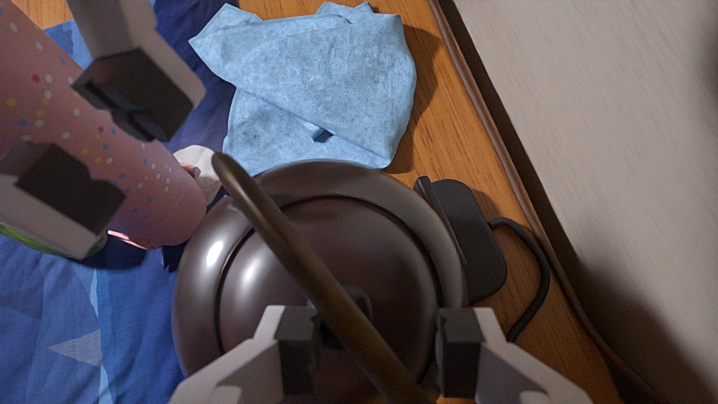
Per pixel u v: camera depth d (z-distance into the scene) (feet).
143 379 1.034
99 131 0.737
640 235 0.772
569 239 1.067
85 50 1.421
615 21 0.666
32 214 0.236
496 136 1.120
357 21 1.273
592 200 0.900
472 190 1.095
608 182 0.821
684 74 0.567
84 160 0.732
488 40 1.185
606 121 0.767
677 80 0.582
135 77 0.274
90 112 0.714
